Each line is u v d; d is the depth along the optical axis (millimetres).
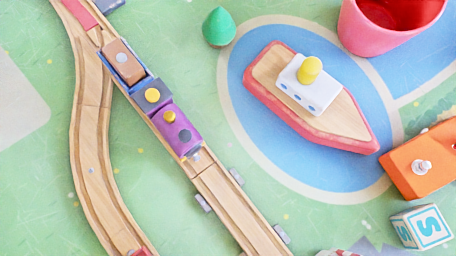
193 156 504
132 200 510
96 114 521
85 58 537
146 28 565
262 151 532
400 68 569
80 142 512
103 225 490
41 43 552
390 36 480
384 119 551
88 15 551
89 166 505
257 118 543
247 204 507
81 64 539
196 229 506
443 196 531
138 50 557
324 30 577
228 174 511
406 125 550
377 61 570
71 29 549
